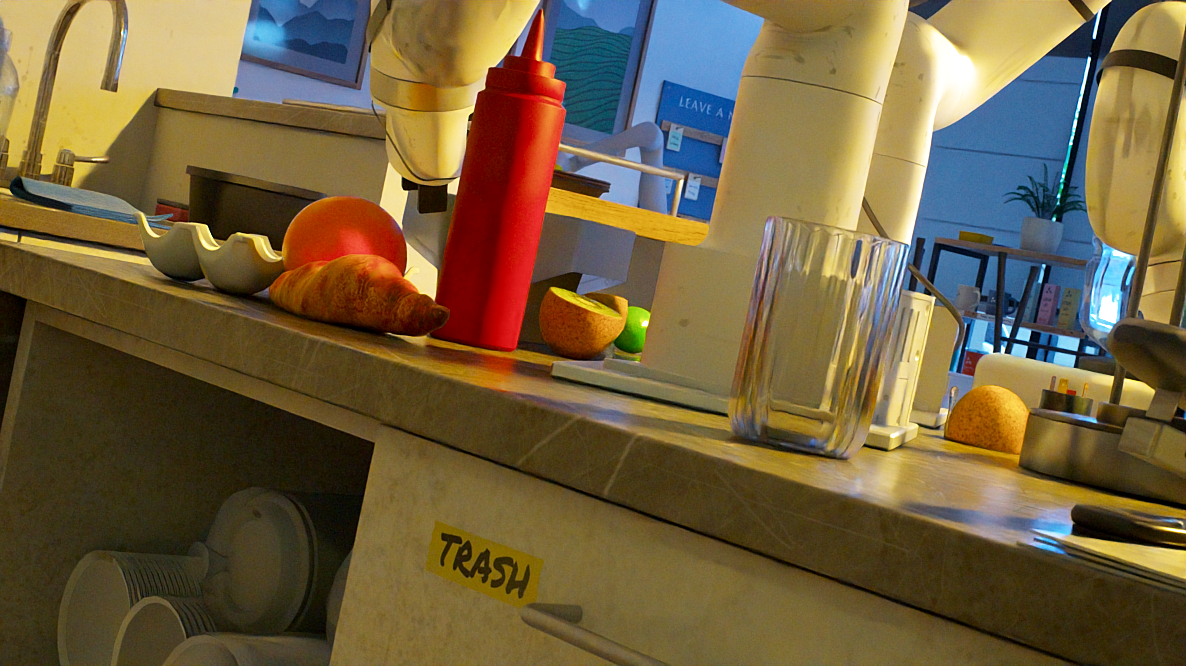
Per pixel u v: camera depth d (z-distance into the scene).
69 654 1.356
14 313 1.348
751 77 1.096
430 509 0.933
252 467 1.449
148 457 1.395
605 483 0.813
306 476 1.479
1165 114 1.317
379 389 0.943
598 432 0.820
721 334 1.062
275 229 2.575
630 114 8.054
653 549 0.815
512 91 1.199
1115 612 0.624
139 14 3.097
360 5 7.203
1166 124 1.139
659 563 0.812
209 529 1.435
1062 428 1.086
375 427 1.012
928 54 1.431
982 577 0.664
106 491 1.379
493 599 0.889
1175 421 1.083
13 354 1.352
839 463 0.865
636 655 0.766
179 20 3.140
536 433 0.850
